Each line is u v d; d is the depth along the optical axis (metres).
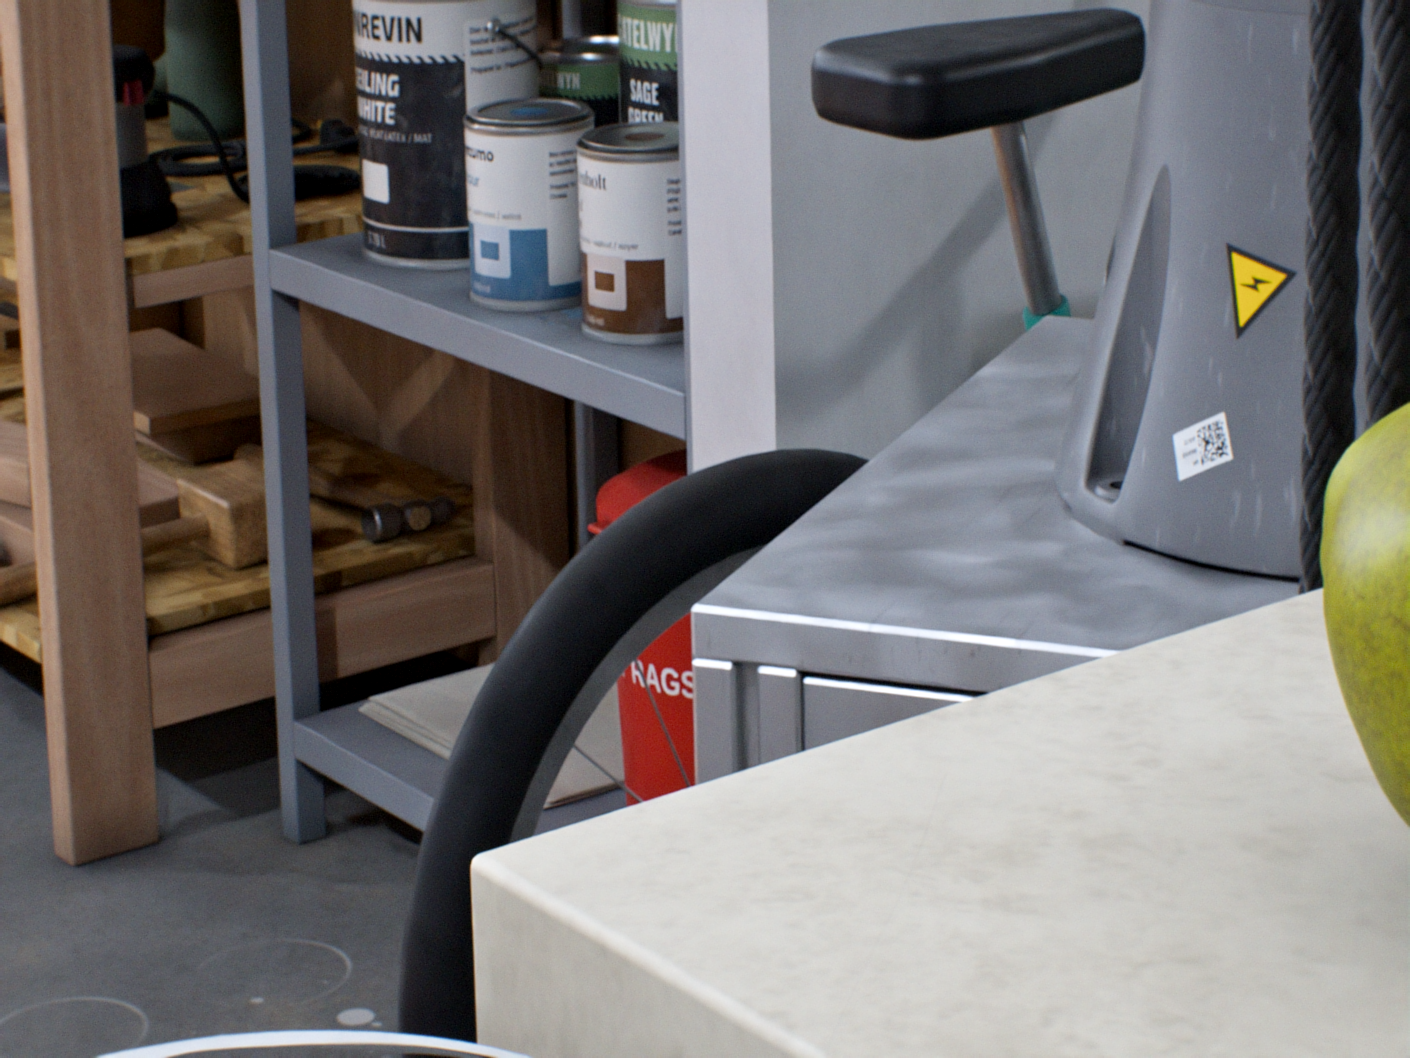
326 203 3.303
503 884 0.489
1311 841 0.490
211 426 3.654
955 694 1.166
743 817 0.505
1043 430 1.383
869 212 2.437
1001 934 0.464
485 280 2.821
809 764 0.523
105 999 2.874
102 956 2.959
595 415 3.296
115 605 3.124
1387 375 0.507
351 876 3.104
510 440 3.352
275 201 3.050
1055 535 1.255
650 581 2.023
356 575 3.318
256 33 3.013
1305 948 0.456
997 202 2.507
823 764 0.523
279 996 2.873
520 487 3.369
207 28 3.571
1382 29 0.497
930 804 0.507
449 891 1.979
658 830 0.501
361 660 3.292
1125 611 1.175
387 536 3.375
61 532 3.079
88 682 3.120
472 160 2.810
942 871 0.484
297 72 3.735
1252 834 0.493
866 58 2.078
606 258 2.694
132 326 3.997
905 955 0.458
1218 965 0.452
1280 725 0.532
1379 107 0.500
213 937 2.989
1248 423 1.204
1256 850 0.487
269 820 3.234
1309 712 0.537
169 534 3.312
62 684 3.105
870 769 0.521
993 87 2.074
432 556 3.367
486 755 1.982
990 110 2.075
